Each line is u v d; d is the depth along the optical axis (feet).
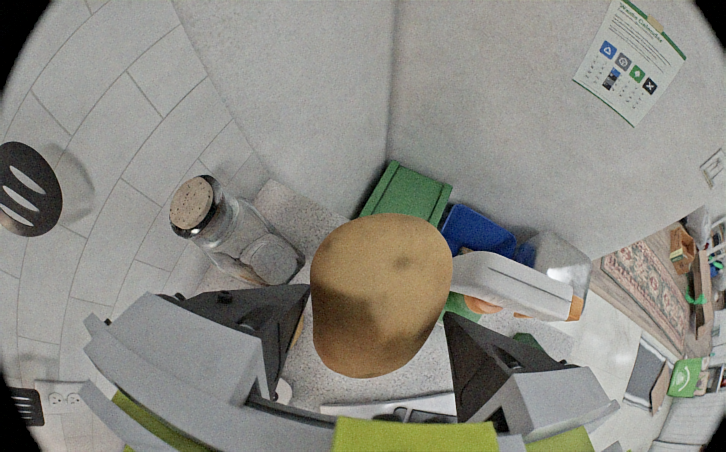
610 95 1.034
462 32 1.411
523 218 2.997
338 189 2.502
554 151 1.865
